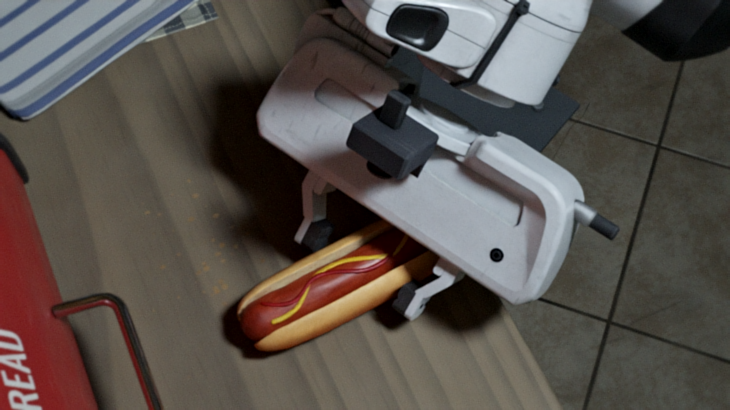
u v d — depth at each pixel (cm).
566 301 174.3
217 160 78.3
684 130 190.4
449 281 68.8
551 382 167.8
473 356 71.8
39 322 64.1
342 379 70.8
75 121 79.5
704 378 168.8
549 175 65.5
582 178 185.2
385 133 61.8
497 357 71.8
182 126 79.6
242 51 83.0
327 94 69.9
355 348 71.8
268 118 71.3
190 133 79.3
